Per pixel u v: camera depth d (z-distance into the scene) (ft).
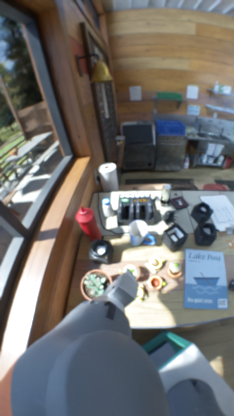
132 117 8.309
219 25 3.005
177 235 2.048
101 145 3.944
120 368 0.202
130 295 0.660
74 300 1.675
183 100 6.642
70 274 1.921
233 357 2.501
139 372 0.209
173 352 2.496
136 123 7.841
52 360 0.206
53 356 0.218
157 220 2.446
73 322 0.420
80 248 2.224
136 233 2.248
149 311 1.514
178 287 1.665
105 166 3.124
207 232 1.951
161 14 3.190
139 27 3.861
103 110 3.737
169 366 1.261
